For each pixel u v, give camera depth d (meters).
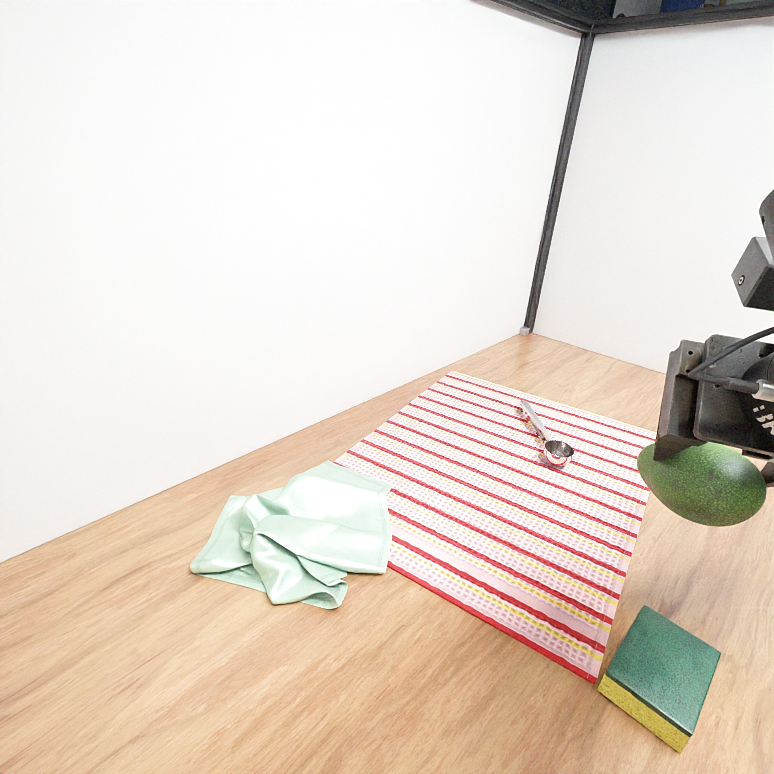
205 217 0.592
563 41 0.991
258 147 0.610
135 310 0.571
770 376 0.290
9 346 0.497
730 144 0.930
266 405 0.762
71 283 0.516
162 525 0.625
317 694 0.450
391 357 0.946
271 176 0.635
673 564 0.613
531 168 1.069
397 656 0.486
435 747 0.418
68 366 0.542
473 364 1.115
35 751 0.405
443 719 0.437
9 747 0.407
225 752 0.408
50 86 0.453
